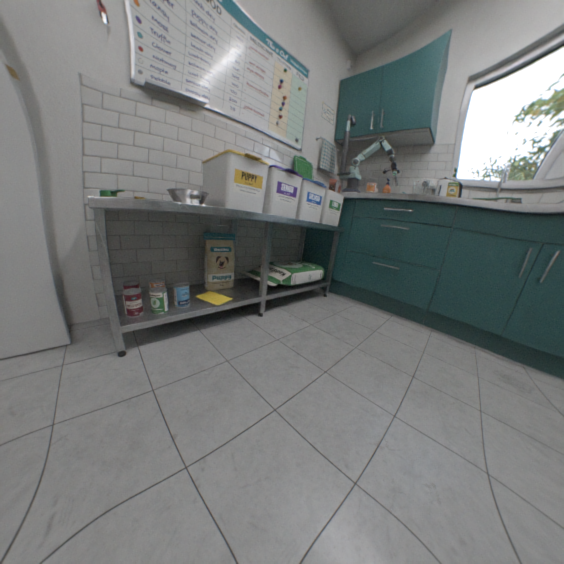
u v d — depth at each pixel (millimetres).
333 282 1841
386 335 1143
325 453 470
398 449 474
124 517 283
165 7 669
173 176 1008
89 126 676
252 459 444
